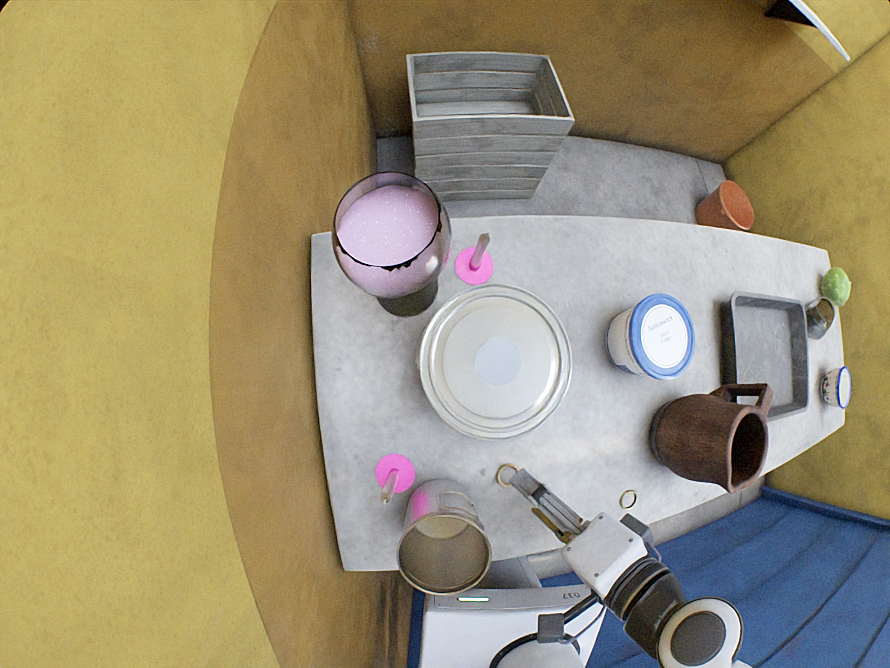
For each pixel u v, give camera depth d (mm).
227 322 259
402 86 1075
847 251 747
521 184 1265
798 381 486
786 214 1096
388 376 474
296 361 420
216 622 158
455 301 329
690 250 511
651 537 270
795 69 545
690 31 642
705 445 348
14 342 57
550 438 478
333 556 439
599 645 785
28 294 65
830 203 780
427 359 325
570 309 491
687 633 148
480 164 1113
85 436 99
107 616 72
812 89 585
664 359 400
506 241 494
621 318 450
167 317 178
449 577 353
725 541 1122
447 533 462
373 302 479
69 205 84
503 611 441
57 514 68
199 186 206
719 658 117
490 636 429
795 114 787
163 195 164
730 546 1066
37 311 72
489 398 323
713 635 133
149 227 154
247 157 281
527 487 375
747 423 354
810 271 535
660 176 1452
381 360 475
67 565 62
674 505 479
